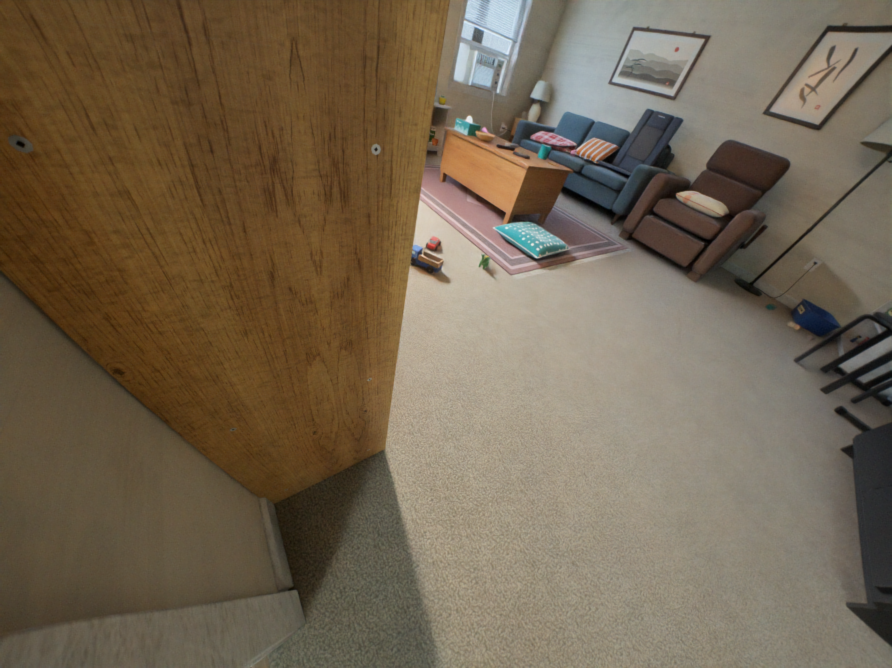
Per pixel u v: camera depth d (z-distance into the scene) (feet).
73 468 0.497
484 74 10.626
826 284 6.790
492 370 3.353
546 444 2.769
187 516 0.863
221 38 0.423
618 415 3.225
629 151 9.300
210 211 0.591
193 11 0.385
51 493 0.433
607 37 9.556
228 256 0.677
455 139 7.402
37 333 0.506
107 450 0.611
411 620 1.643
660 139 8.547
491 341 3.724
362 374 1.394
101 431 0.611
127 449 0.686
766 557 2.266
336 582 1.710
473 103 11.422
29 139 0.373
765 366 4.759
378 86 0.602
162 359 0.756
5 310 0.447
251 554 1.286
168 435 0.927
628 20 8.850
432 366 3.213
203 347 0.807
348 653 1.474
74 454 0.511
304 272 0.830
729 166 6.984
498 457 2.574
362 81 0.580
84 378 0.608
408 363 3.174
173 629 0.531
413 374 3.077
